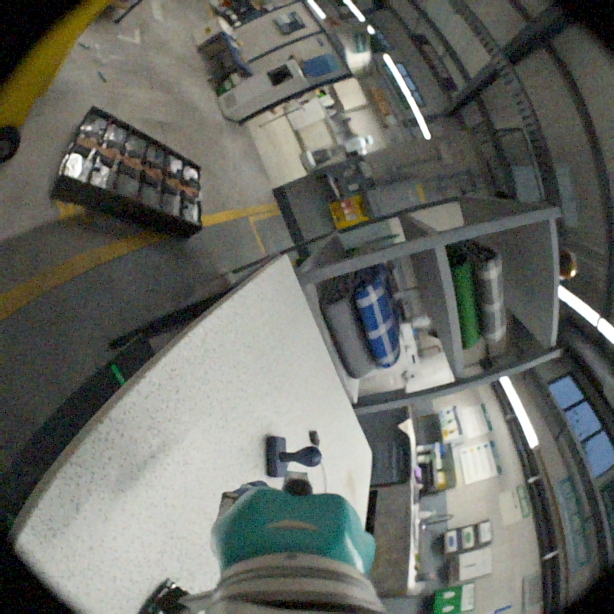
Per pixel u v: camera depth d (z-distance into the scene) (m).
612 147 0.806
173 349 0.232
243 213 2.211
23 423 0.320
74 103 0.510
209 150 1.831
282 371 0.430
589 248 2.019
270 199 2.895
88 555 0.051
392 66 3.444
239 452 0.271
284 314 0.496
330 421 0.562
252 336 0.376
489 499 1.603
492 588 0.689
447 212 2.726
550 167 1.699
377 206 2.776
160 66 1.141
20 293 0.422
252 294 0.406
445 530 1.543
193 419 0.227
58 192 0.554
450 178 2.540
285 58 2.016
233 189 2.121
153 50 0.999
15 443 0.249
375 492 1.978
